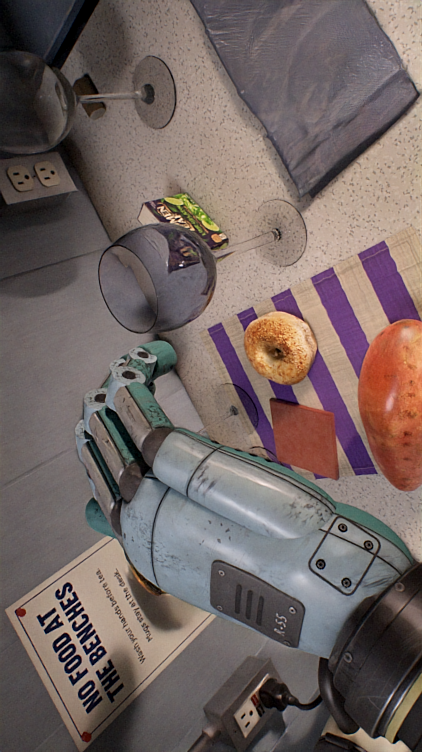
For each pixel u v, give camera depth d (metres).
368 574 0.194
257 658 0.779
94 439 0.268
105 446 0.254
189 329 0.778
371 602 0.193
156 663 0.712
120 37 0.655
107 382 0.290
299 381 0.634
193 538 0.219
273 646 0.833
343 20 0.467
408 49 0.448
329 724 0.556
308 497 0.207
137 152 0.711
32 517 0.666
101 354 0.774
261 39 0.529
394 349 0.477
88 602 0.678
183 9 0.580
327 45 0.483
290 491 0.208
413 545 0.648
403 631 0.179
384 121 0.477
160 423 0.231
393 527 0.658
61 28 0.724
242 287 0.676
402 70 0.451
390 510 0.651
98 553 0.699
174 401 0.829
